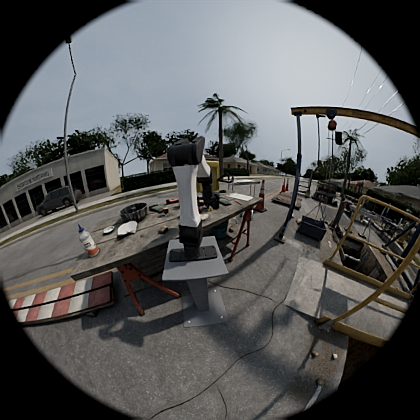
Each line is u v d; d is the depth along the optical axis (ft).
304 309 1.438
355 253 2.894
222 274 1.027
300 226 5.262
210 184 1.822
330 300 1.162
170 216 2.558
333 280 1.705
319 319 0.872
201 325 1.720
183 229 1.149
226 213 2.701
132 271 1.422
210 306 2.310
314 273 2.455
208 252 1.331
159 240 1.651
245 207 3.120
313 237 4.540
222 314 2.039
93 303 1.097
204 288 1.499
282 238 4.847
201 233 1.202
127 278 1.356
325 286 1.702
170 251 1.320
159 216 2.553
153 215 2.607
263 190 8.708
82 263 0.753
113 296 1.724
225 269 1.090
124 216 1.962
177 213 2.731
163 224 2.175
